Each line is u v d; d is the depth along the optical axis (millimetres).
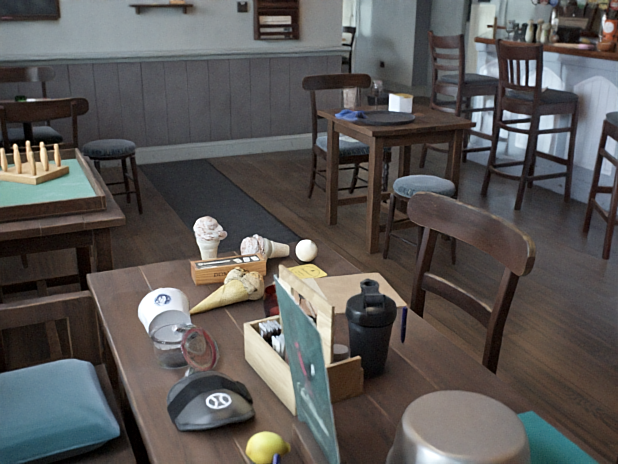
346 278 1829
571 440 1200
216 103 5967
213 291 1751
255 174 5581
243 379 1367
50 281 3203
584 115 4923
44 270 3693
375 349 1352
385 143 3802
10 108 3484
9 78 4800
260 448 1103
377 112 4111
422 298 2151
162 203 4825
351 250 4035
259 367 1374
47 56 5216
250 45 5932
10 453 1466
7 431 1495
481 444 1030
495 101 5513
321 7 6099
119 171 5606
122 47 5486
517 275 1805
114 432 1566
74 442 1523
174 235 4227
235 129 6119
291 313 1061
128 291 1743
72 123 3668
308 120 6401
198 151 6017
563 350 2968
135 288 1761
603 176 4818
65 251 3954
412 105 4446
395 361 1441
